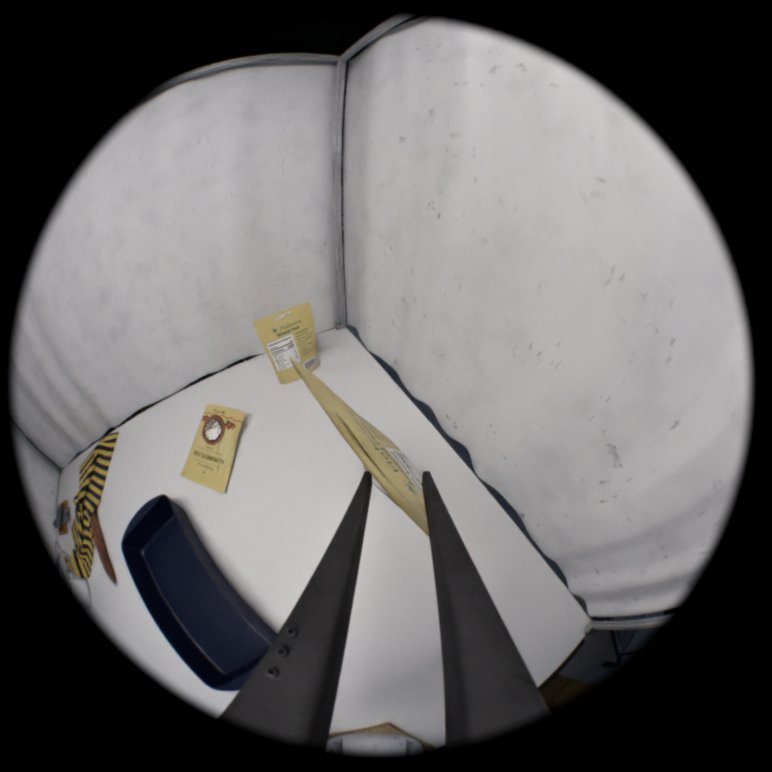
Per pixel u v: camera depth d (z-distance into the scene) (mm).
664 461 78
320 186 406
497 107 74
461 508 377
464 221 239
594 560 164
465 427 439
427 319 404
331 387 585
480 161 158
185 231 286
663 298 60
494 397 344
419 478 192
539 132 68
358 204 423
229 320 541
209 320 493
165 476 342
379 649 174
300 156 313
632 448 130
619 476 146
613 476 156
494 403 350
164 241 261
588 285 141
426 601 248
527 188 136
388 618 224
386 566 299
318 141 294
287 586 252
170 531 252
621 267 92
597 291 132
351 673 126
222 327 538
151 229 215
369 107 183
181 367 513
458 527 350
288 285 584
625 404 136
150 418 448
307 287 618
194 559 231
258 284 520
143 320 336
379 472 103
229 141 177
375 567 297
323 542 324
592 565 165
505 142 113
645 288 75
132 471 312
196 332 485
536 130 69
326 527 345
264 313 592
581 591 160
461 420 435
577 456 213
